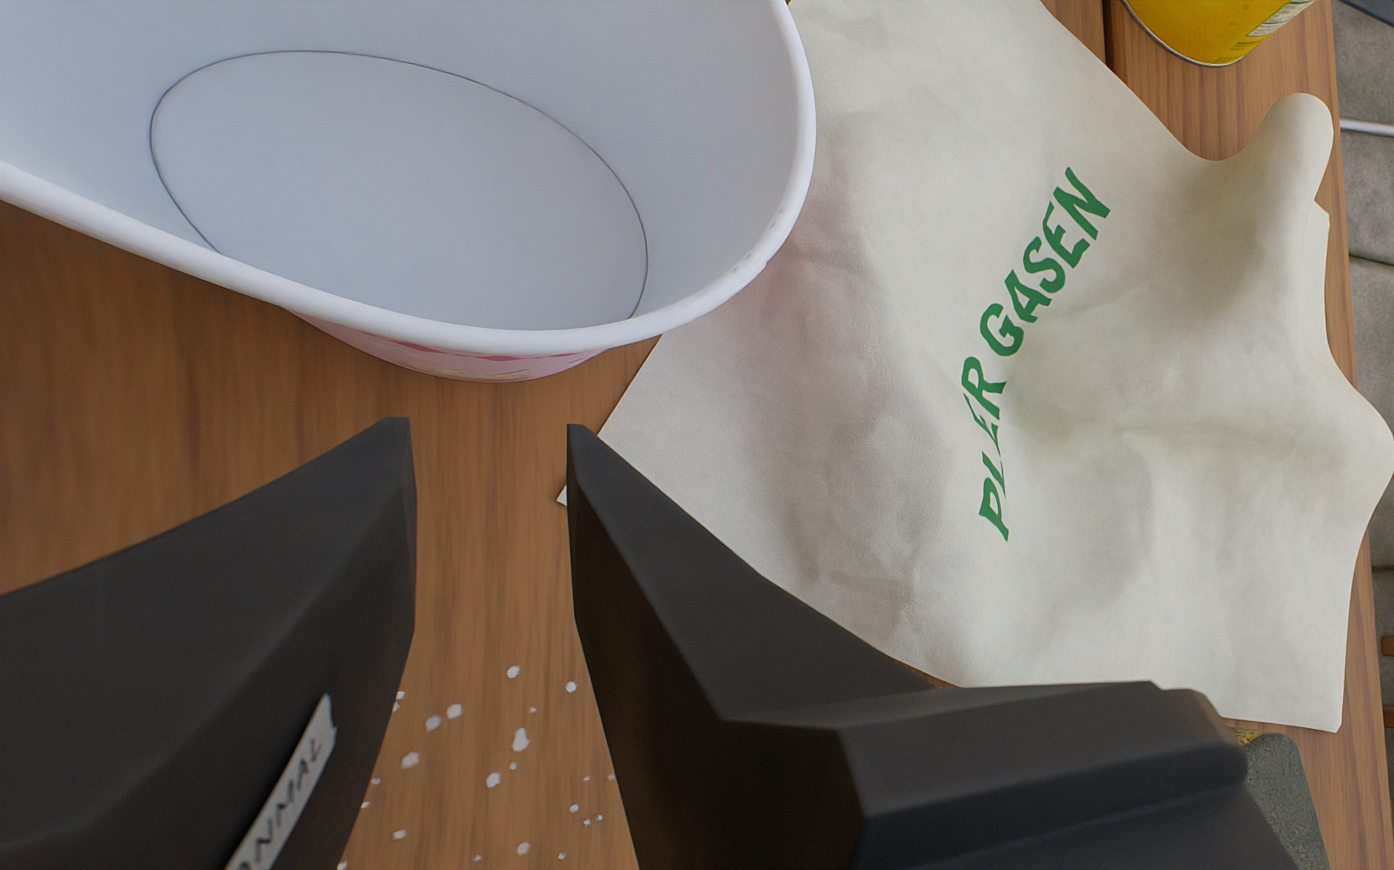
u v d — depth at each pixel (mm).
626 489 94
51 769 56
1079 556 265
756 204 162
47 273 173
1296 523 323
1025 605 247
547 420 203
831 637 80
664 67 178
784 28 154
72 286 174
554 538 202
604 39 180
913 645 228
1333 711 332
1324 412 291
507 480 198
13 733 58
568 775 199
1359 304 1753
